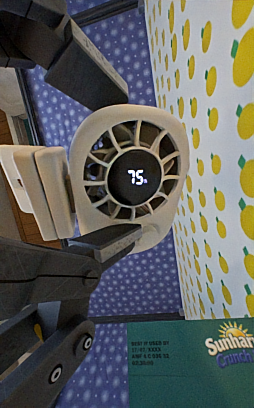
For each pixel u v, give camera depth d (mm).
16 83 962
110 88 63
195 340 115
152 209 95
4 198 1348
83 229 82
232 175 222
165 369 107
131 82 634
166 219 95
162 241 746
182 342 116
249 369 99
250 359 102
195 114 306
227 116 212
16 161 58
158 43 474
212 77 231
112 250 54
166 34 393
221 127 229
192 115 320
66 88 60
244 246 221
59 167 65
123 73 631
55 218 76
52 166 63
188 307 663
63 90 61
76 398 552
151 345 118
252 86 164
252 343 107
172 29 350
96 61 51
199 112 288
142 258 776
